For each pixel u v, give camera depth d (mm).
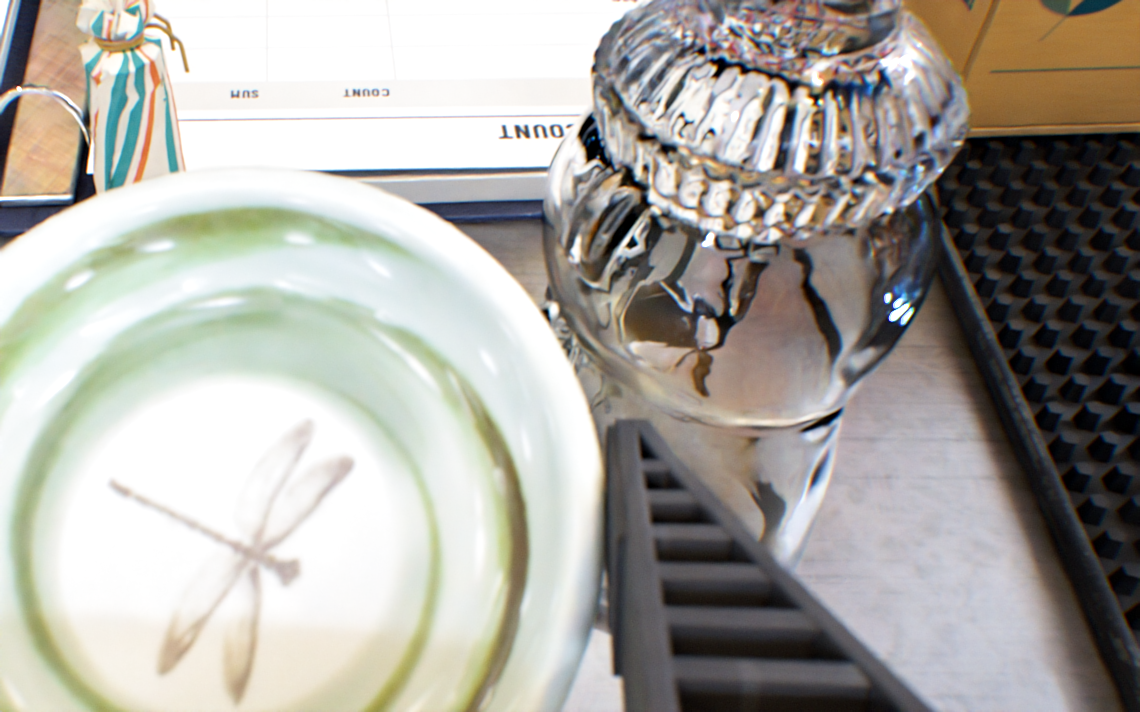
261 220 168
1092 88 416
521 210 419
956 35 417
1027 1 391
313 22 466
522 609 147
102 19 301
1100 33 401
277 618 160
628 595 121
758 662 103
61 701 160
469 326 159
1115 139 437
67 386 174
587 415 147
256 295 173
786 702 101
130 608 164
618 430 152
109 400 174
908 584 325
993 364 364
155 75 312
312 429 168
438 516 160
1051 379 367
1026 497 343
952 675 307
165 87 320
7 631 164
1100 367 366
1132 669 298
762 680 101
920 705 95
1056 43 403
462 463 161
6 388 172
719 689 102
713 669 102
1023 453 347
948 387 369
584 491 143
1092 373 368
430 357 164
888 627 317
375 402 167
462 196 420
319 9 472
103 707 160
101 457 172
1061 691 304
